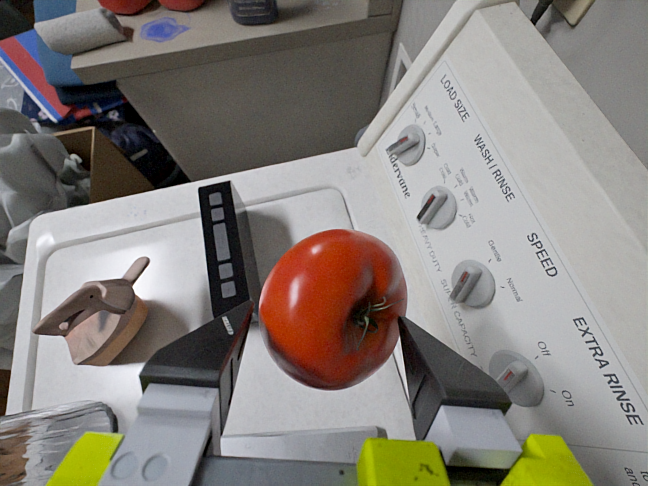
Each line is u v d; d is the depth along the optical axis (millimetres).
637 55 260
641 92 263
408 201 400
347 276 143
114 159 724
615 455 224
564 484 91
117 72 598
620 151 234
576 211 238
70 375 359
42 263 417
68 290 398
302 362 138
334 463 103
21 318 385
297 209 445
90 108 766
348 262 146
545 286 260
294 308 137
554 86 261
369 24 642
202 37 604
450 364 126
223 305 311
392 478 80
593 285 231
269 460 101
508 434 102
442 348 138
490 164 297
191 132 803
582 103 253
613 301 221
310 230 432
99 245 423
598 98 299
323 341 137
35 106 757
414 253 396
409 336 146
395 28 665
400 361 369
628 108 276
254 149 923
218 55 619
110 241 425
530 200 267
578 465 96
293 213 442
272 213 442
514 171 277
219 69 667
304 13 634
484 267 304
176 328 380
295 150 975
